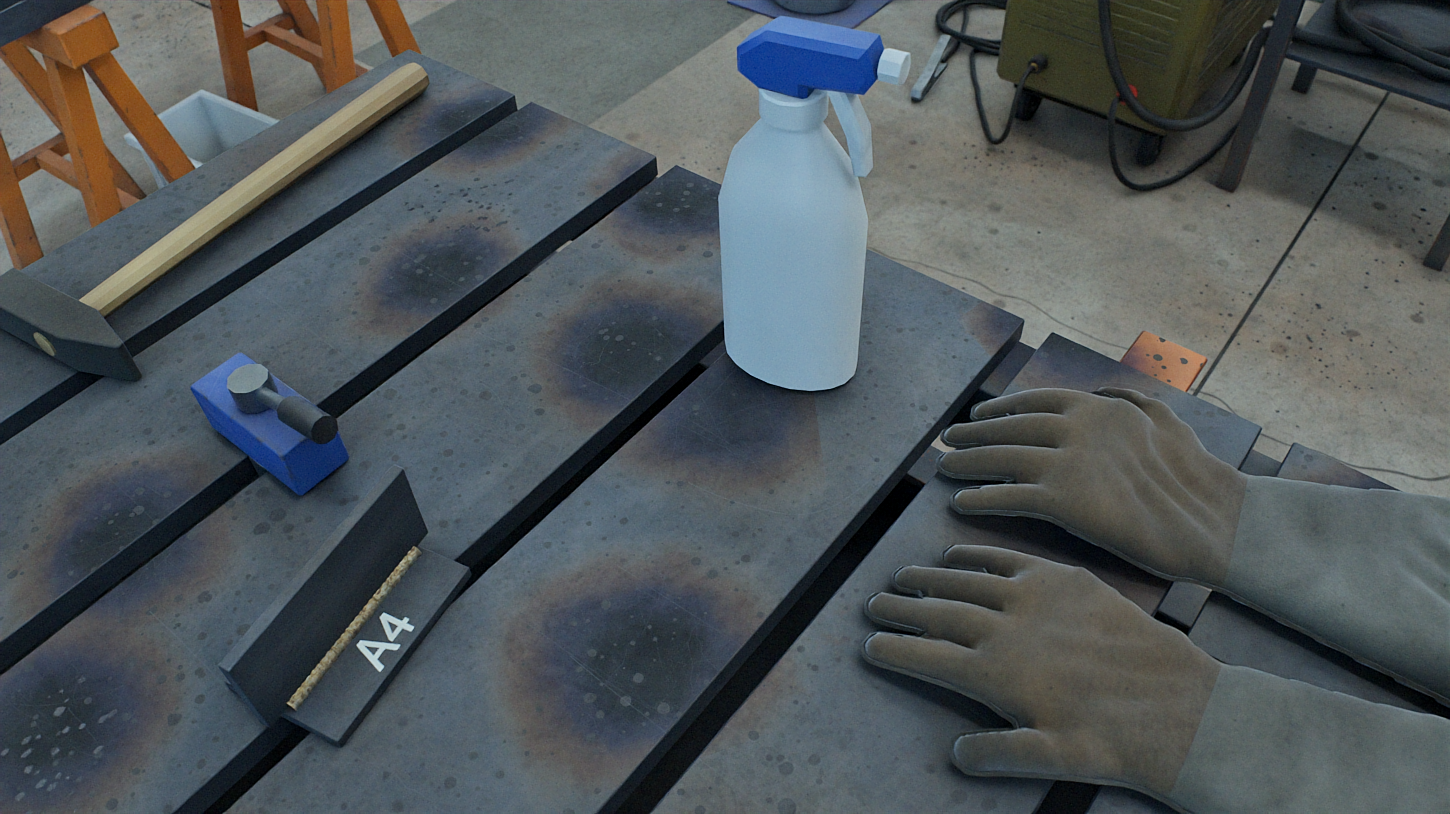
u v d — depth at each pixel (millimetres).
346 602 584
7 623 614
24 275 776
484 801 536
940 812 525
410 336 768
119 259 839
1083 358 730
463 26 2711
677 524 648
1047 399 651
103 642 604
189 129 2265
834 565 802
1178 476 629
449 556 637
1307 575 576
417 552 627
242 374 658
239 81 2321
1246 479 628
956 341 745
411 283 806
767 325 679
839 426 696
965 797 529
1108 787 530
